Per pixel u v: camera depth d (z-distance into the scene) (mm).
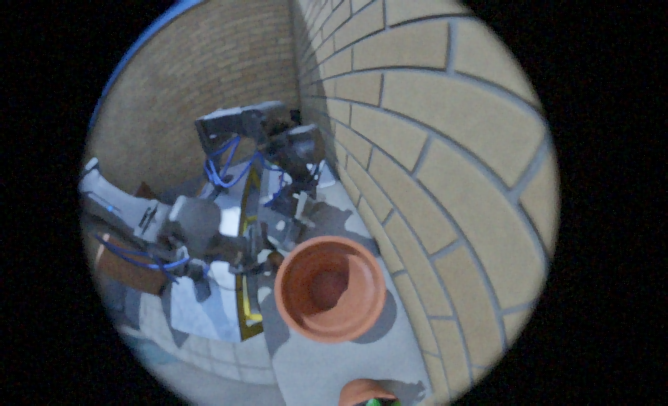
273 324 184
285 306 126
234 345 401
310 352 142
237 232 370
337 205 409
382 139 198
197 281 224
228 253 158
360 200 364
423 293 140
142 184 462
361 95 204
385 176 222
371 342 146
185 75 360
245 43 414
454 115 64
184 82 400
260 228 206
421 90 87
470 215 73
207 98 632
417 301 152
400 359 98
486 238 51
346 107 280
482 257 53
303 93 760
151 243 66
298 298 168
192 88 487
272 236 342
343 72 222
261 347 437
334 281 248
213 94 635
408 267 186
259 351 411
